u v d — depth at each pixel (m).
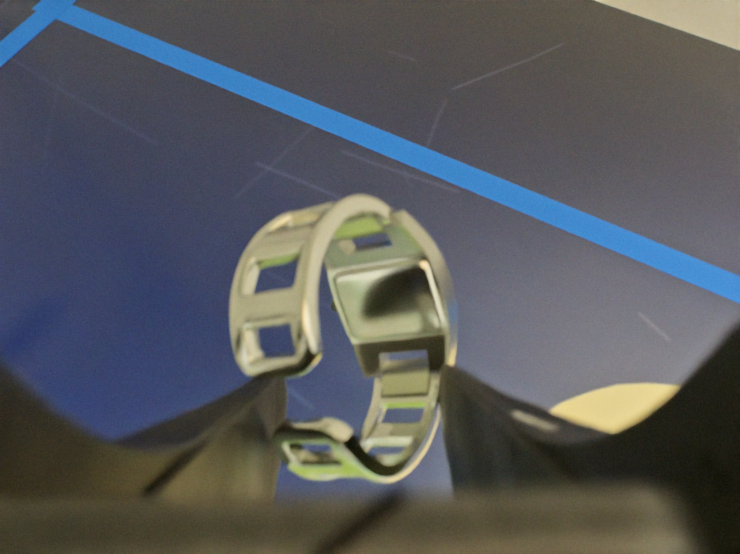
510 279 0.362
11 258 0.360
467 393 0.114
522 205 0.388
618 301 0.357
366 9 0.474
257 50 0.449
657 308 0.355
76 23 0.458
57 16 0.461
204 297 0.351
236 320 0.117
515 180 0.398
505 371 0.334
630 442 0.052
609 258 0.371
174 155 0.400
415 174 0.398
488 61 0.450
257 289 0.355
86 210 0.378
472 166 0.402
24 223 0.372
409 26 0.466
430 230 0.377
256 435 0.113
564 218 0.384
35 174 0.390
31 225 0.372
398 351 0.159
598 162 0.407
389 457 0.137
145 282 0.355
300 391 0.326
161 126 0.412
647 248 0.375
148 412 0.319
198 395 0.324
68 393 0.322
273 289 0.355
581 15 0.477
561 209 0.387
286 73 0.439
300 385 0.328
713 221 0.386
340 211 0.124
